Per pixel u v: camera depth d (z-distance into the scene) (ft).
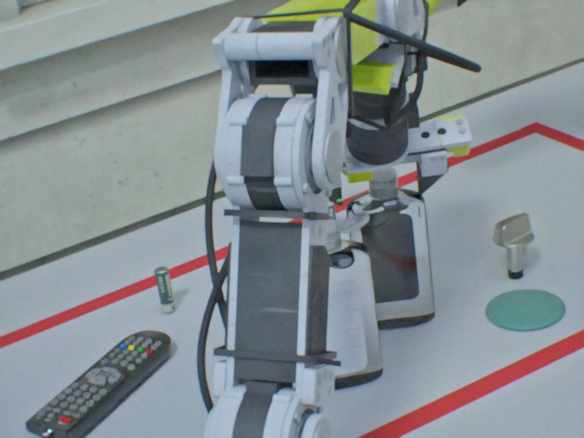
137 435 3.967
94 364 4.259
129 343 4.340
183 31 5.783
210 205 3.384
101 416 4.033
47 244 5.736
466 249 4.751
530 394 3.905
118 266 4.969
